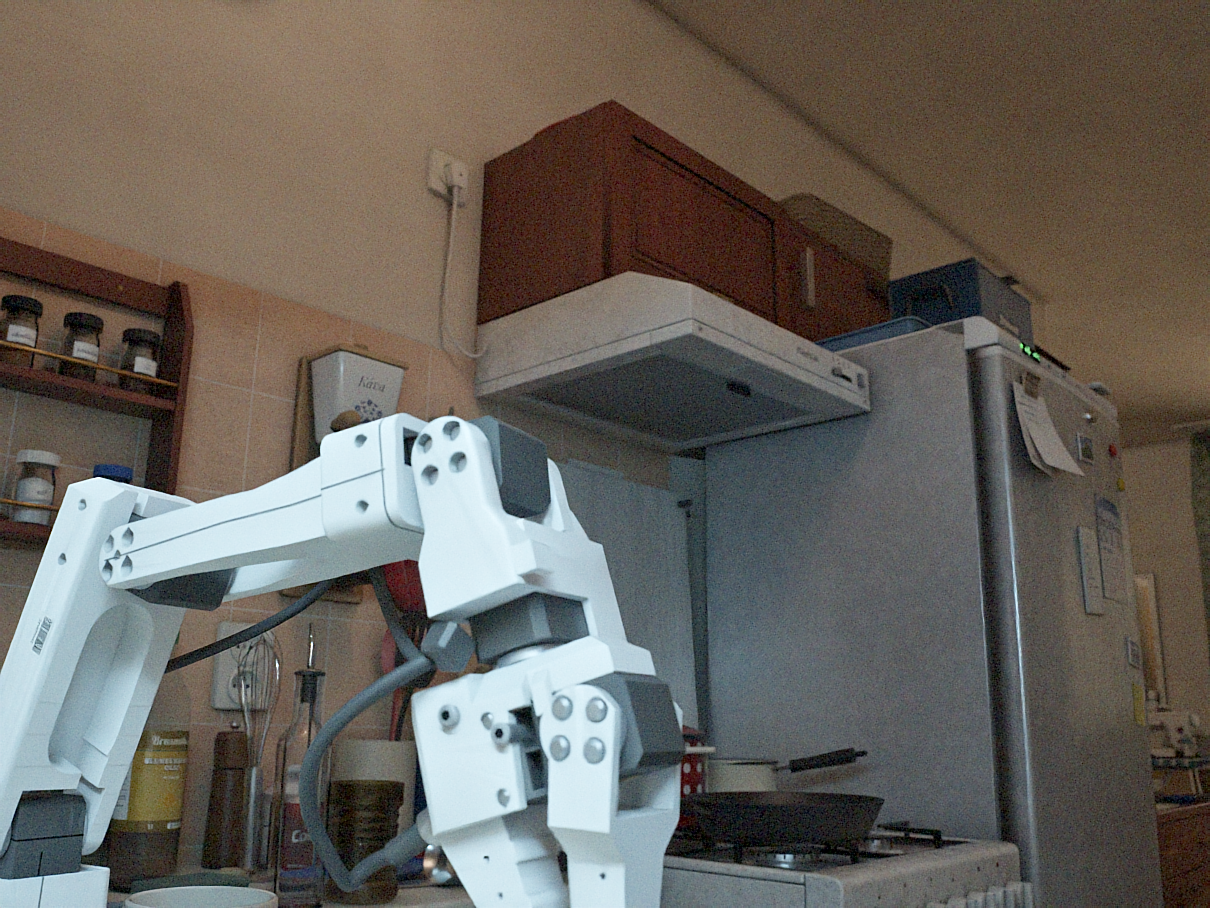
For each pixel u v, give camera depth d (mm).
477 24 1949
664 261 1732
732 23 2437
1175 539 5792
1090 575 1802
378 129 1735
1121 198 3202
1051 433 1742
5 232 1267
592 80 2175
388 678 286
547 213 1749
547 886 284
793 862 1331
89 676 394
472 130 1895
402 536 317
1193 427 5621
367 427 313
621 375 1671
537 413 1875
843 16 2403
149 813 1193
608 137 1682
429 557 292
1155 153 2941
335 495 312
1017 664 1590
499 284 1802
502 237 1821
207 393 1433
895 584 1756
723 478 2050
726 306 1553
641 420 1918
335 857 304
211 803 1295
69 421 1290
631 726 266
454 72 1885
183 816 1315
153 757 1208
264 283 1532
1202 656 5584
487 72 1948
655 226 1729
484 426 309
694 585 2155
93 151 1371
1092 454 1922
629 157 1697
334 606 1527
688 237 1792
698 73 2475
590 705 263
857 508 1834
